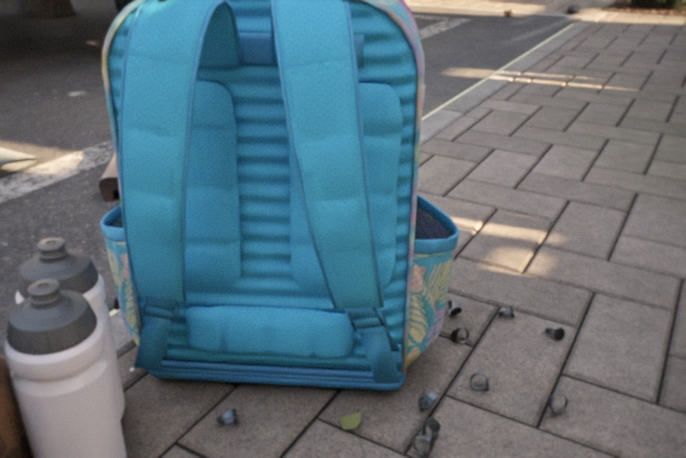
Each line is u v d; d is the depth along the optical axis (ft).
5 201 3.763
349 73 1.532
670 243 3.324
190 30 1.557
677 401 2.256
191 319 2.132
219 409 2.209
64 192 3.885
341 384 2.246
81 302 1.706
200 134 1.877
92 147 4.603
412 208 1.961
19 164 4.289
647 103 5.696
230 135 1.885
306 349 2.132
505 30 9.052
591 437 2.101
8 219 3.547
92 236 3.367
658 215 3.623
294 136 1.583
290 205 1.970
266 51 1.789
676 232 3.434
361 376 2.220
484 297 2.858
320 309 2.116
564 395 2.177
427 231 2.389
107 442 1.810
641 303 2.833
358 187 1.624
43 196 3.830
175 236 1.751
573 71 6.798
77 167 4.249
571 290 2.909
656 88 6.156
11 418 1.738
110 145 4.643
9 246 3.265
